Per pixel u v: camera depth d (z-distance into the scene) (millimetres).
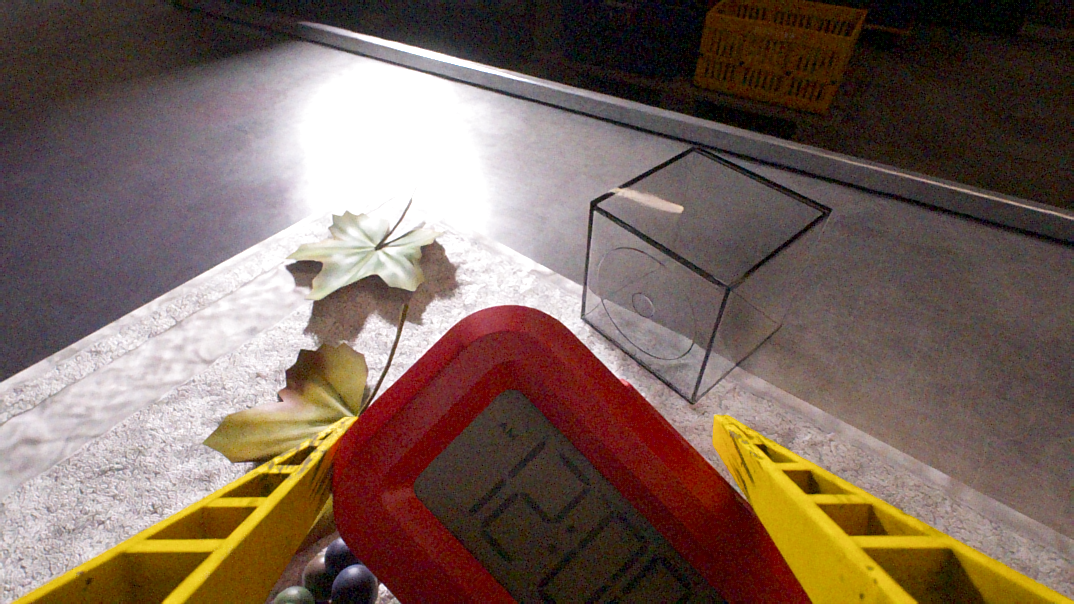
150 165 435
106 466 247
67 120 487
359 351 294
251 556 98
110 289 334
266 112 498
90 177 422
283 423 253
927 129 2306
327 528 225
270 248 355
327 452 134
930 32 3104
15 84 540
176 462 248
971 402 277
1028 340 306
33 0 583
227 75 555
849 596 90
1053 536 225
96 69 565
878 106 2455
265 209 393
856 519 108
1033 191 1982
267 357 291
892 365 294
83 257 356
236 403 270
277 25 631
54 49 603
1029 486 245
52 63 576
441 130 475
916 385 285
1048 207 365
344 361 280
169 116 493
